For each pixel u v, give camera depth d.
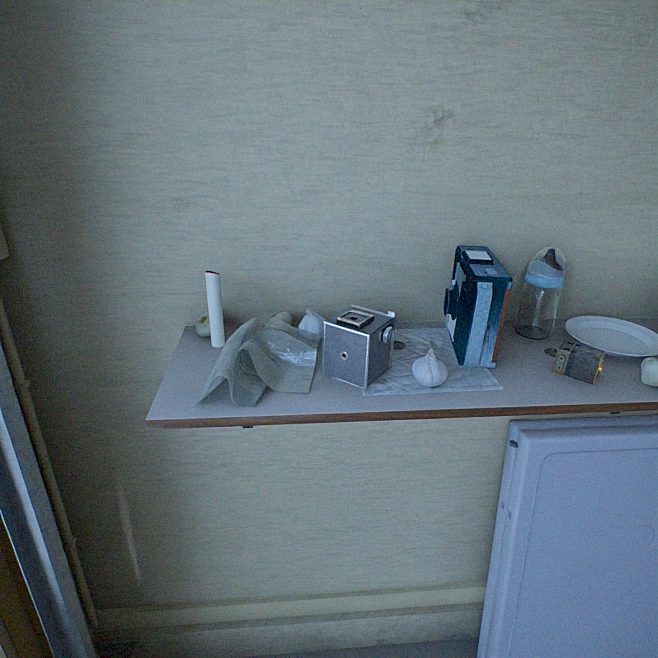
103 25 0.642
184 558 1.102
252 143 0.724
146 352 0.861
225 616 1.185
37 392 0.876
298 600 1.185
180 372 0.699
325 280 0.833
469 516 1.130
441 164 0.764
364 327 0.649
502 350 0.787
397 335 0.827
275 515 1.069
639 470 0.980
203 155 0.725
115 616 1.146
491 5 0.674
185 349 0.764
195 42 0.660
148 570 1.108
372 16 0.666
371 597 1.206
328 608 1.209
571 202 0.813
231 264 0.804
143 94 0.682
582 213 0.823
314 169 0.749
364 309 0.704
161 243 0.777
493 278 0.665
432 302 0.871
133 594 1.139
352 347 0.650
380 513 1.097
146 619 1.162
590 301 0.902
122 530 1.045
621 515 1.011
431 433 1.007
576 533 1.014
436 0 0.665
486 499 1.110
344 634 1.229
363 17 0.666
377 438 0.999
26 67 0.654
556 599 1.067
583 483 0.976
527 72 0.717
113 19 0.640
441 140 0.748
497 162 0.771
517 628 1.083
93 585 1.112
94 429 0.923
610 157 0.785
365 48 0.683
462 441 1.025
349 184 0.764
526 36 0.695
